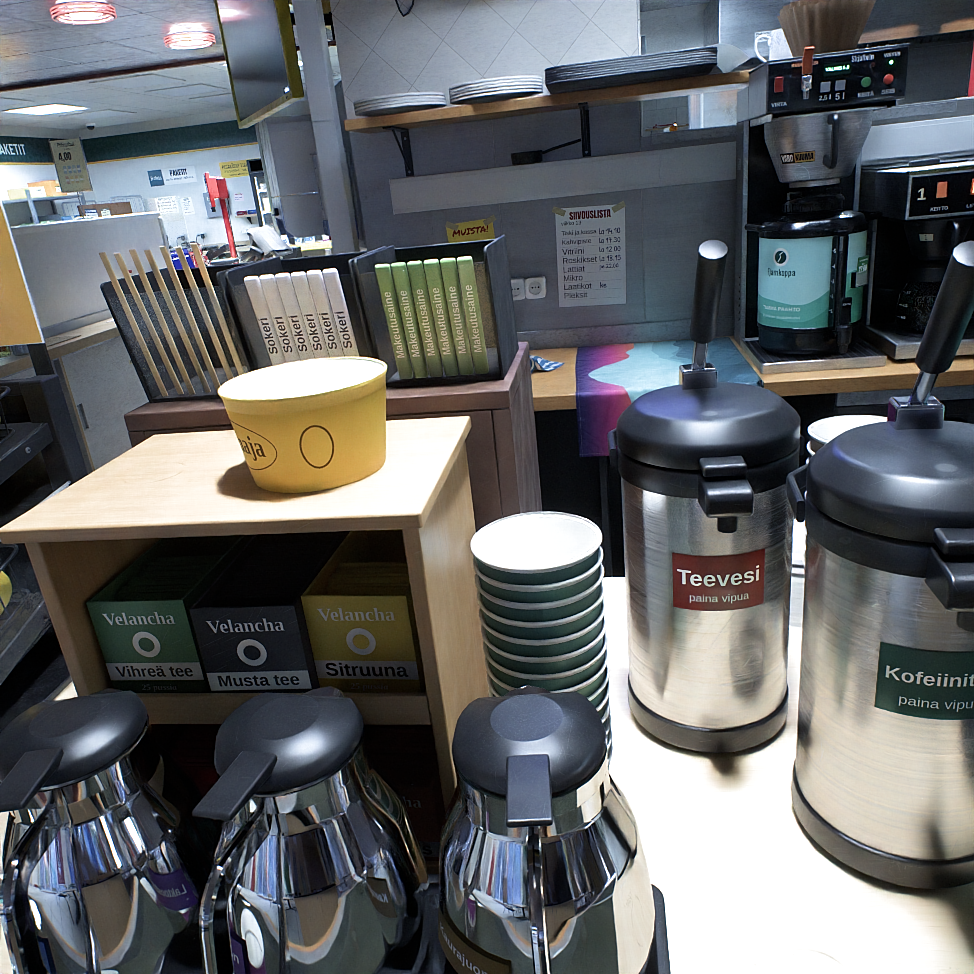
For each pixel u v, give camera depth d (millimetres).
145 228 4665
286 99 2510
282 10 2365
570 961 415
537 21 2235
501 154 2375
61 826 452
